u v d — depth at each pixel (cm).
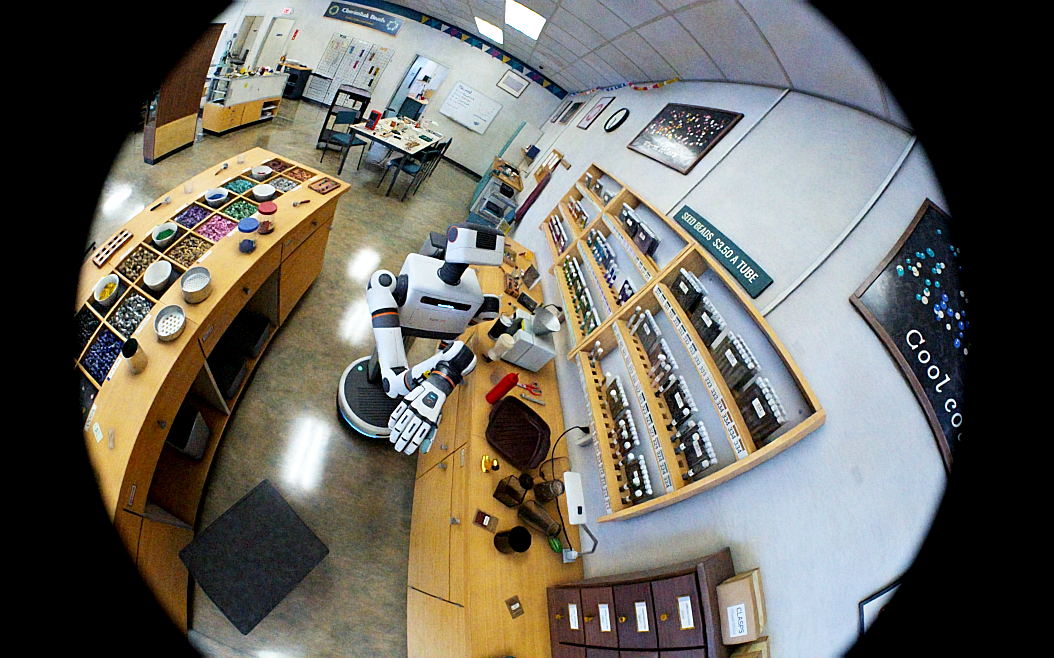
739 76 85.8
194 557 33.4
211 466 79.2
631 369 97.0
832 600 18.5
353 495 128.2
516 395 129.4
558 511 101.6
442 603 73.5
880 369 32.5
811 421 40.4
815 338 53.3
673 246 114.3
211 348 67.4
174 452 59.9
